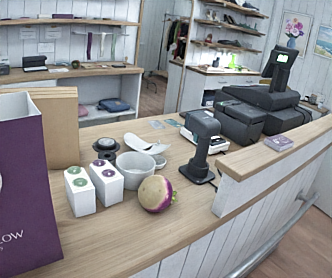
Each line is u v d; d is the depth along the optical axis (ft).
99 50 7.274
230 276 2.391
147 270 1.694
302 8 10.355
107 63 7.274
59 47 6.462
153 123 3.467
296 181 3.375
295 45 11.118
